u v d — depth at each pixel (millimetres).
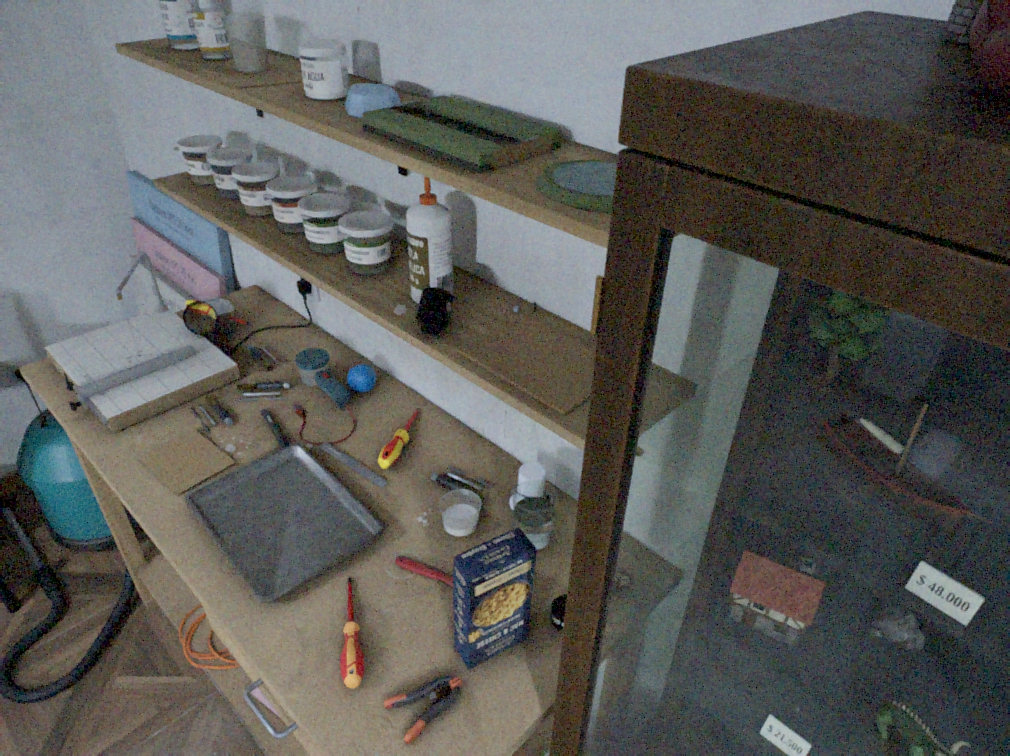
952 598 521
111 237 2371
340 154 1404
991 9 371
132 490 1305
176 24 1358
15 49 1974
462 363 1026
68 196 2226
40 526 2360
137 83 1980
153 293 2304
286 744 1612
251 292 1922
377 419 1490
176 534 1222
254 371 1622
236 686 1723
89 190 2262
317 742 937
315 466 1343
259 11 1399
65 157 2174
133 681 1920
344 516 1262
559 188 794
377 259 1223
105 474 1338
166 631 2047
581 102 944
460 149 869
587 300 1087
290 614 1096
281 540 1214
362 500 1298
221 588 1133
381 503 1293
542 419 935
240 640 1058
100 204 2303
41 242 2228
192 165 1541
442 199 1235
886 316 703
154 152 2103
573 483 1305
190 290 2157
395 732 950
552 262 1107
